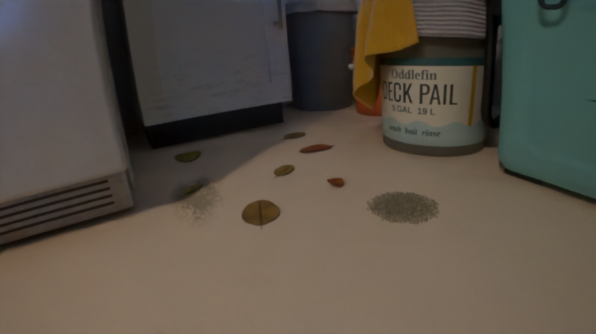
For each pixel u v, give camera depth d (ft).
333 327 0.908
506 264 1.086
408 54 2.063
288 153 2.535
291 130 3.260
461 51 1.919
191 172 2.274
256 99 3.214
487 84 1.900
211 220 1.580
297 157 2.425
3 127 1.093
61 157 1.260
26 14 1.030
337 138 2.855
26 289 1.076
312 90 4.064
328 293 1.047
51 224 1.455
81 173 1.325
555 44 1.329
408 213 1.479
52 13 1.085
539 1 1.254
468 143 2.183
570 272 0.985
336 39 3.817
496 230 1.301
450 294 0.985
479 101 2.083
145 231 1.505
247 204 1.726
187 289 1.099
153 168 2.427
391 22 1.960
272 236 1.408
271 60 3.180
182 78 2.790
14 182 1.167
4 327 0.879
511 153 1.708
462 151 2.199
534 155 1.581
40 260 1.273
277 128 3.391
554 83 1.392
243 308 1.003
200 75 2.871
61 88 1.189
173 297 1.060
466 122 2.113
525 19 1.414
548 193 1.566
